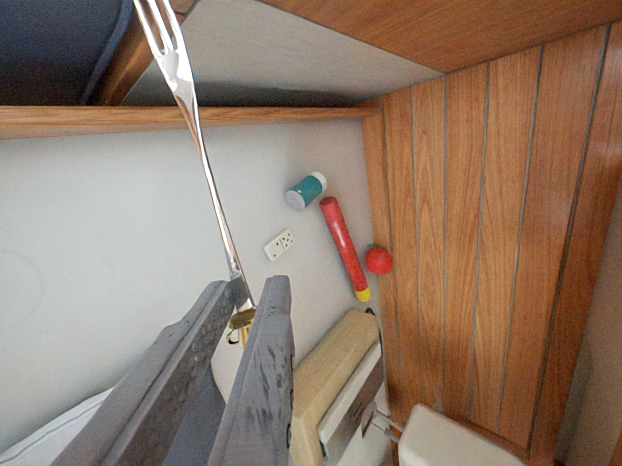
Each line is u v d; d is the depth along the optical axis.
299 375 0.357
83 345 0.185
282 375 0.063
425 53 0.252
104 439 0.051
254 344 0.074
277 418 0.053
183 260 0.236
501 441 0.538
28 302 0.162
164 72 0.105
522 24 0.221
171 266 0.228
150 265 0.215
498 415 0.539
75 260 0.178
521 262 0.403
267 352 0.071
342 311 0.469
